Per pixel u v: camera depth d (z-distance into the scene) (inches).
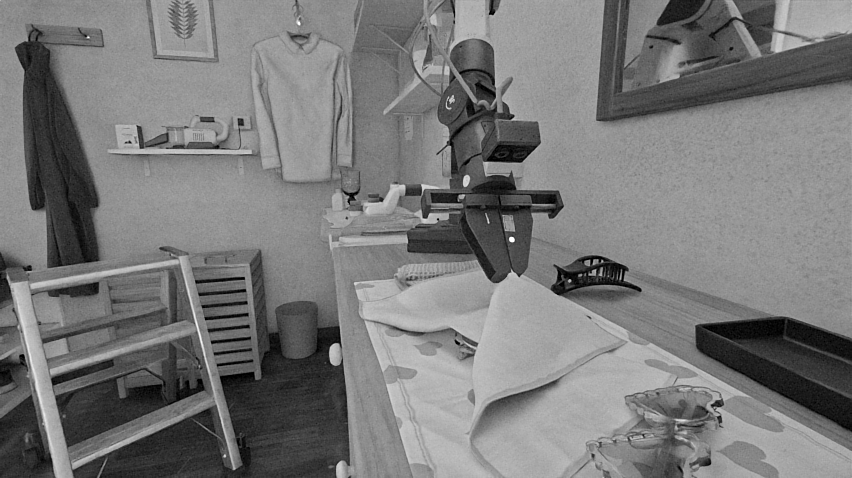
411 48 23.08
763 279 16.18
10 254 75.20
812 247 14.49
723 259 17.78
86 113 74.33
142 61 75.16
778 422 9.05
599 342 12.57
